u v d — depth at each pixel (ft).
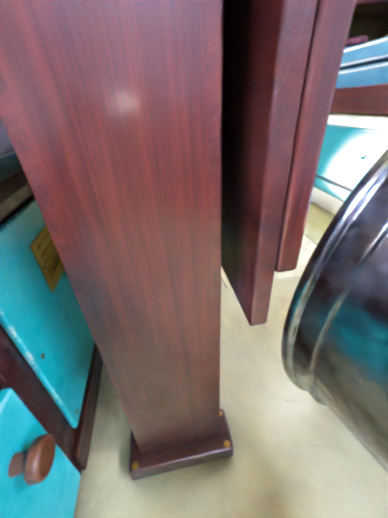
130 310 0.724
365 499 1.144
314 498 1.151
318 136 0.489
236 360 1.752
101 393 1.608
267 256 0.627
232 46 0.591
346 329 0.734
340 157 3.371
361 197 0.693
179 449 1.244
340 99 3.169
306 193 0.551
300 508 1.127
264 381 1.611
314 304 0.802
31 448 0.719
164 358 0.868
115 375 0.874
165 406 1.040
